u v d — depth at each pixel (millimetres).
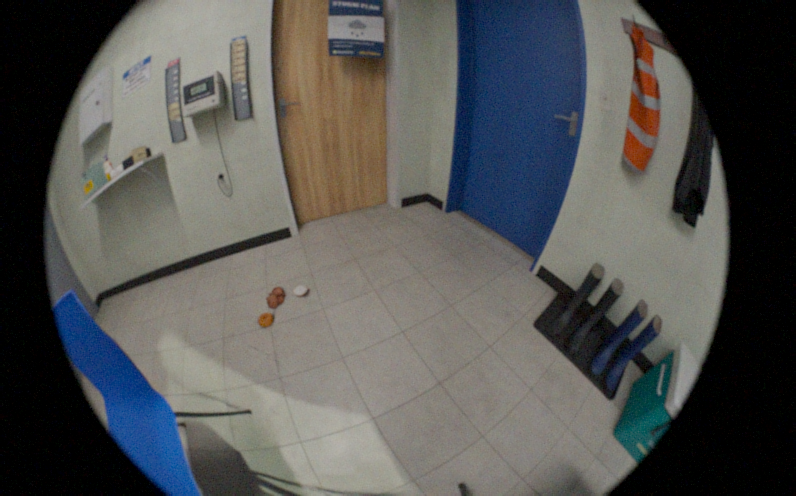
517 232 1391
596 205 695
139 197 732
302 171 1511
